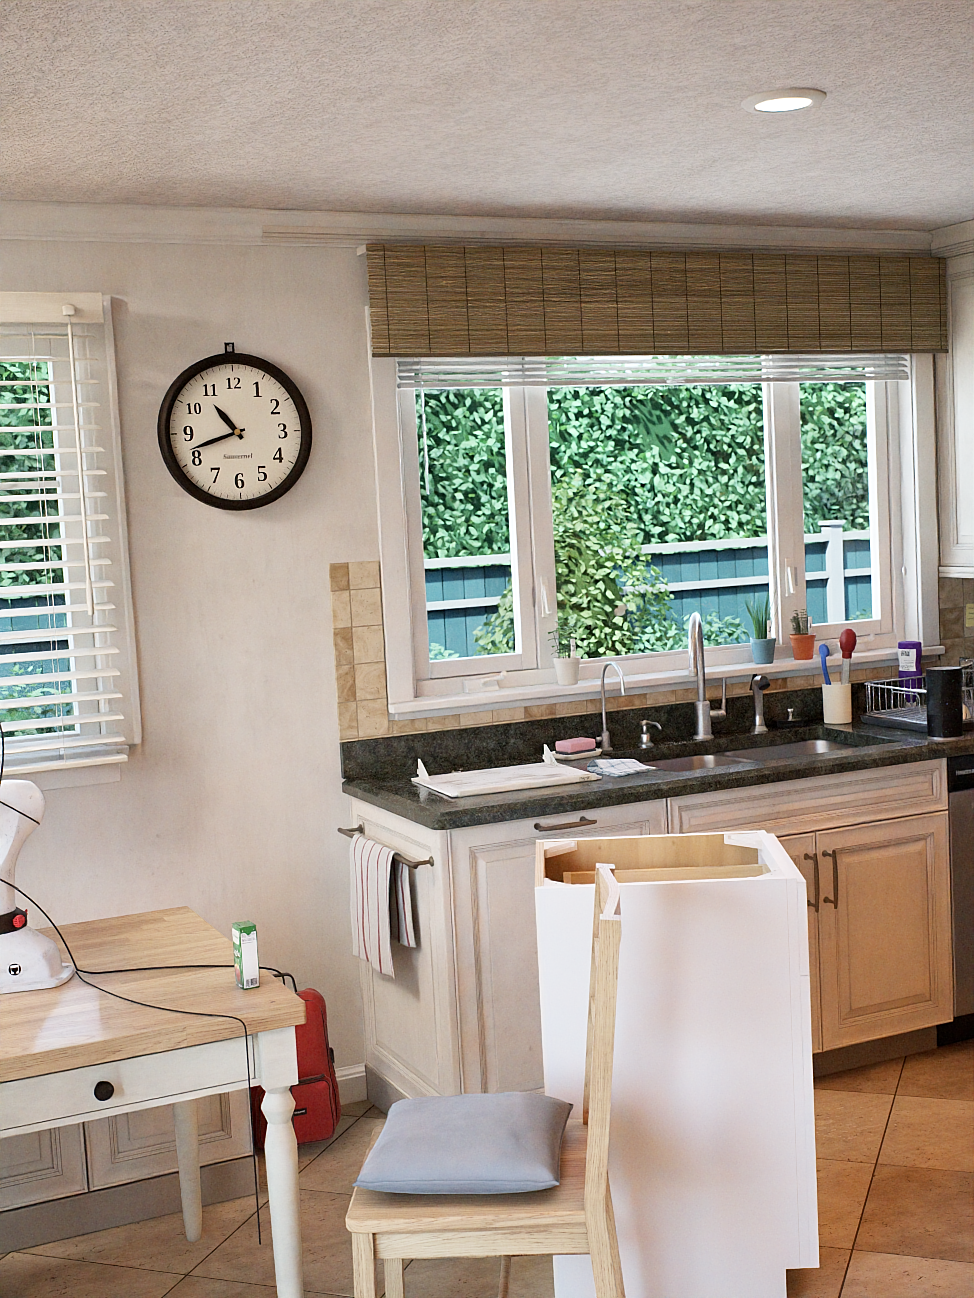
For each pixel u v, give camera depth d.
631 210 4.419
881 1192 3.693
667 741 4.721
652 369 4.702
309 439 4.227
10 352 3.972
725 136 3.562
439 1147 2.734
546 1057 3.169
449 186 3.960
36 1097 2.710
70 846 4.064
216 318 4.143
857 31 2.793
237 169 3.643
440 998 3.896
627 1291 3.208
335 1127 4.109
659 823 4.080
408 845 4.030
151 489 4.097
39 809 3.093
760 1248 3.191
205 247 4.119
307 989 4.187
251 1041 2.868
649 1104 3.171
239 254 4.158
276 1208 2.902
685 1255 3.197
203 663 4.183
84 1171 3.679
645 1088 3.168
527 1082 3.964
